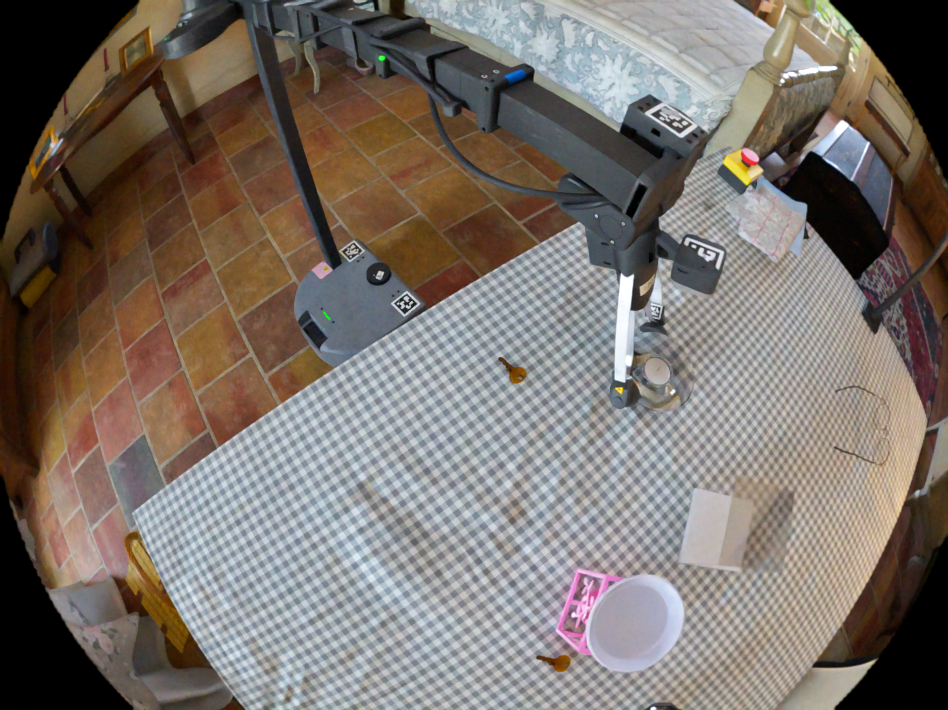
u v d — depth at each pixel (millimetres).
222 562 429
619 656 329
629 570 460
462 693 392
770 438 533
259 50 557
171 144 1730
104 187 1541
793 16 523
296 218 1518
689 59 953
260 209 1534
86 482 1043
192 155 1596
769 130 1049
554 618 436
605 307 596
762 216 681
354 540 459
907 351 1497
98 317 1307
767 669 391
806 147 2079
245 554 437
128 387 1209
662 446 523
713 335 592
